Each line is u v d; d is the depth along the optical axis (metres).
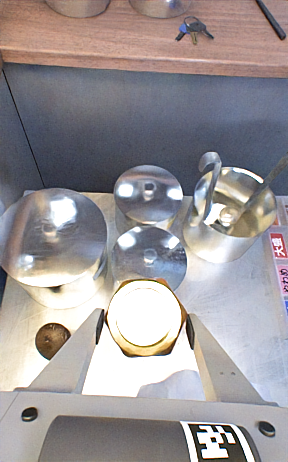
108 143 0.744
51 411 0.136
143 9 0.566
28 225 0.486
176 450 0.104
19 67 0.575
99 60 0.529
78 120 0.683
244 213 0.673
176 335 0.245
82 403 0.142
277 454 0.124
